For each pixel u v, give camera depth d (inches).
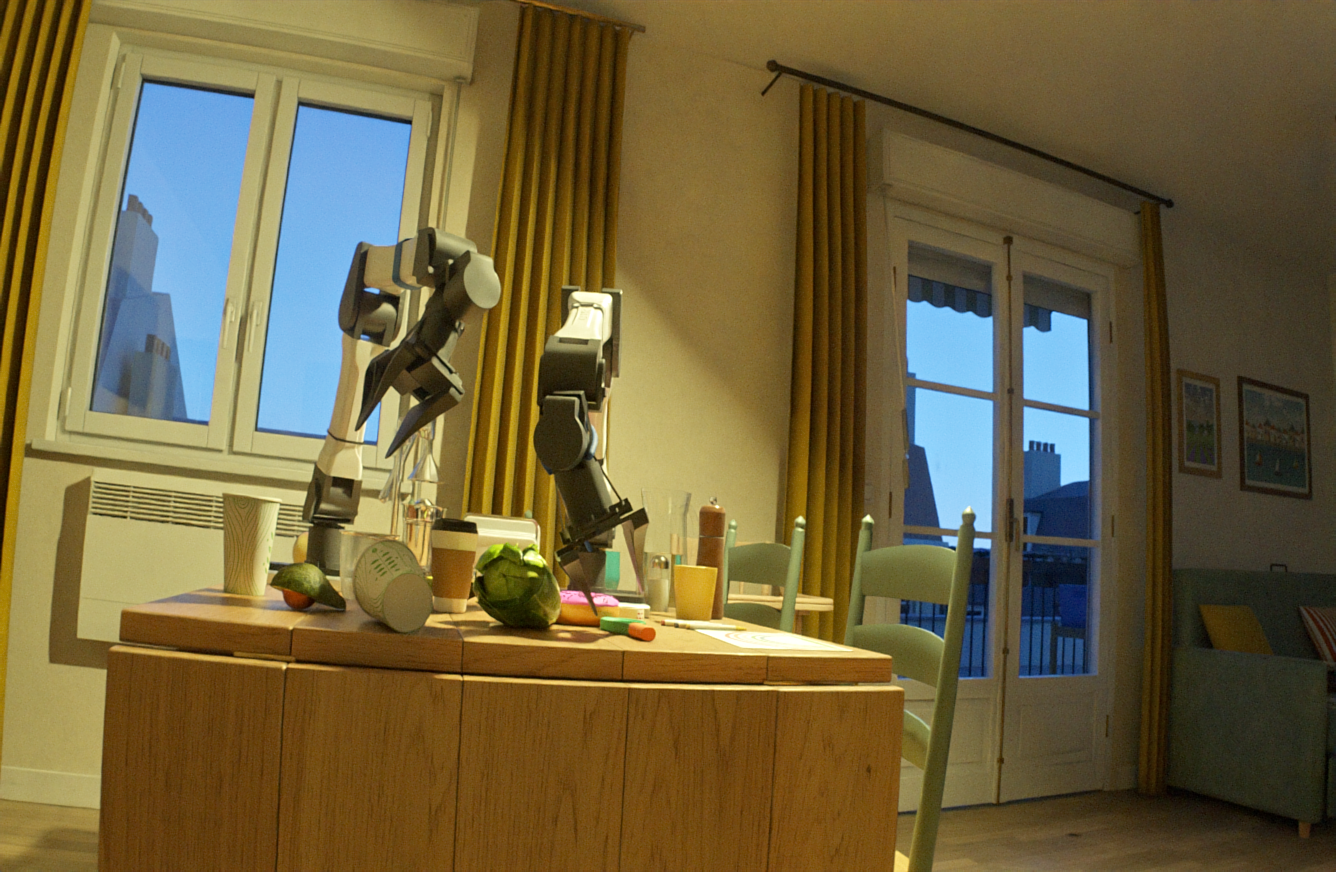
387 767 29.56
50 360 93.54
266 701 28.43
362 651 30.76
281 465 104.55
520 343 105.89
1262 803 114.34
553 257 109.68
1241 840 107.90
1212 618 133.26
